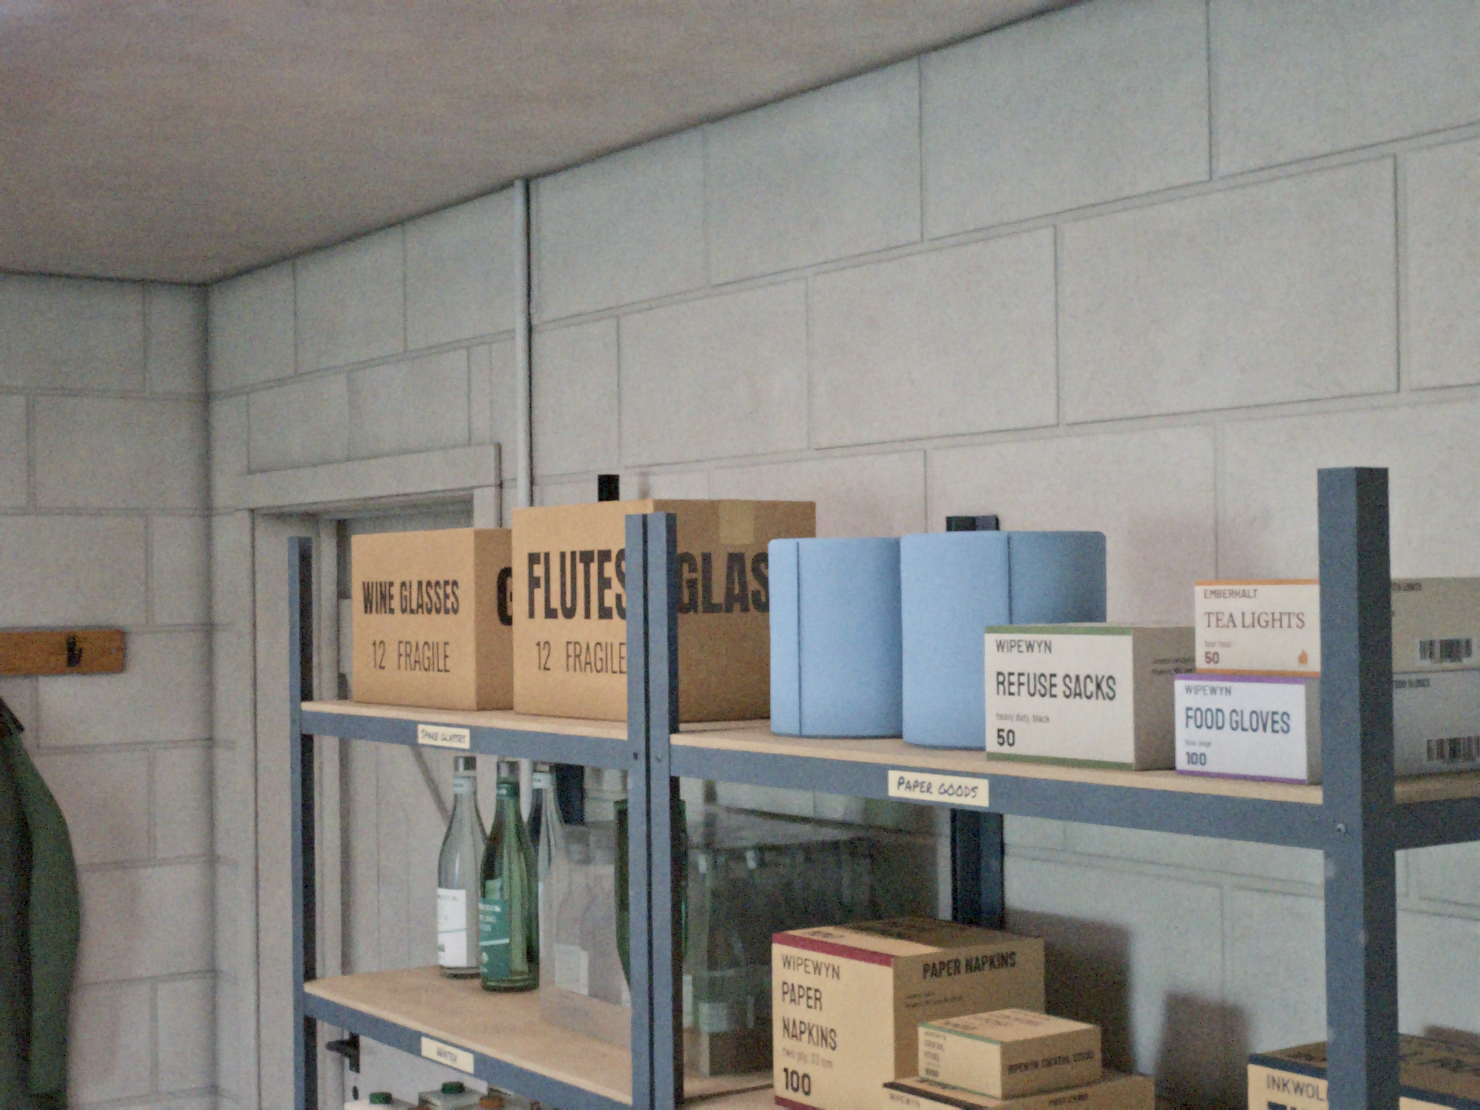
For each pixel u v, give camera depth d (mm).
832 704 2133
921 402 2582
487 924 2900
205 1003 4400
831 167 2724
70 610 4268
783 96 2800
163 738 4364
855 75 2689
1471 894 1955
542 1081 2444
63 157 3129
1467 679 1693
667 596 2230
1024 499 2437
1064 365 2387
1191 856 2232
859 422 2679
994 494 2477
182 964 4376
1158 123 2266
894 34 2493
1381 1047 1516
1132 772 1716
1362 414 2054
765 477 2841
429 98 2787
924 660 1994
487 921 2900
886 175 2635
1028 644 1822
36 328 4242
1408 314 2010
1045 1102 1962
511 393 3396
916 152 2589
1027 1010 2091
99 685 4296
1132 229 2298
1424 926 1997
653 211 3062
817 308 2748
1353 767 1514
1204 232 2215
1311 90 2101
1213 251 2205
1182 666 1757
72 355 4279
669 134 3028
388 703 2892
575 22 2421
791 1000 2225
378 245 3781
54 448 4257
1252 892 2166
